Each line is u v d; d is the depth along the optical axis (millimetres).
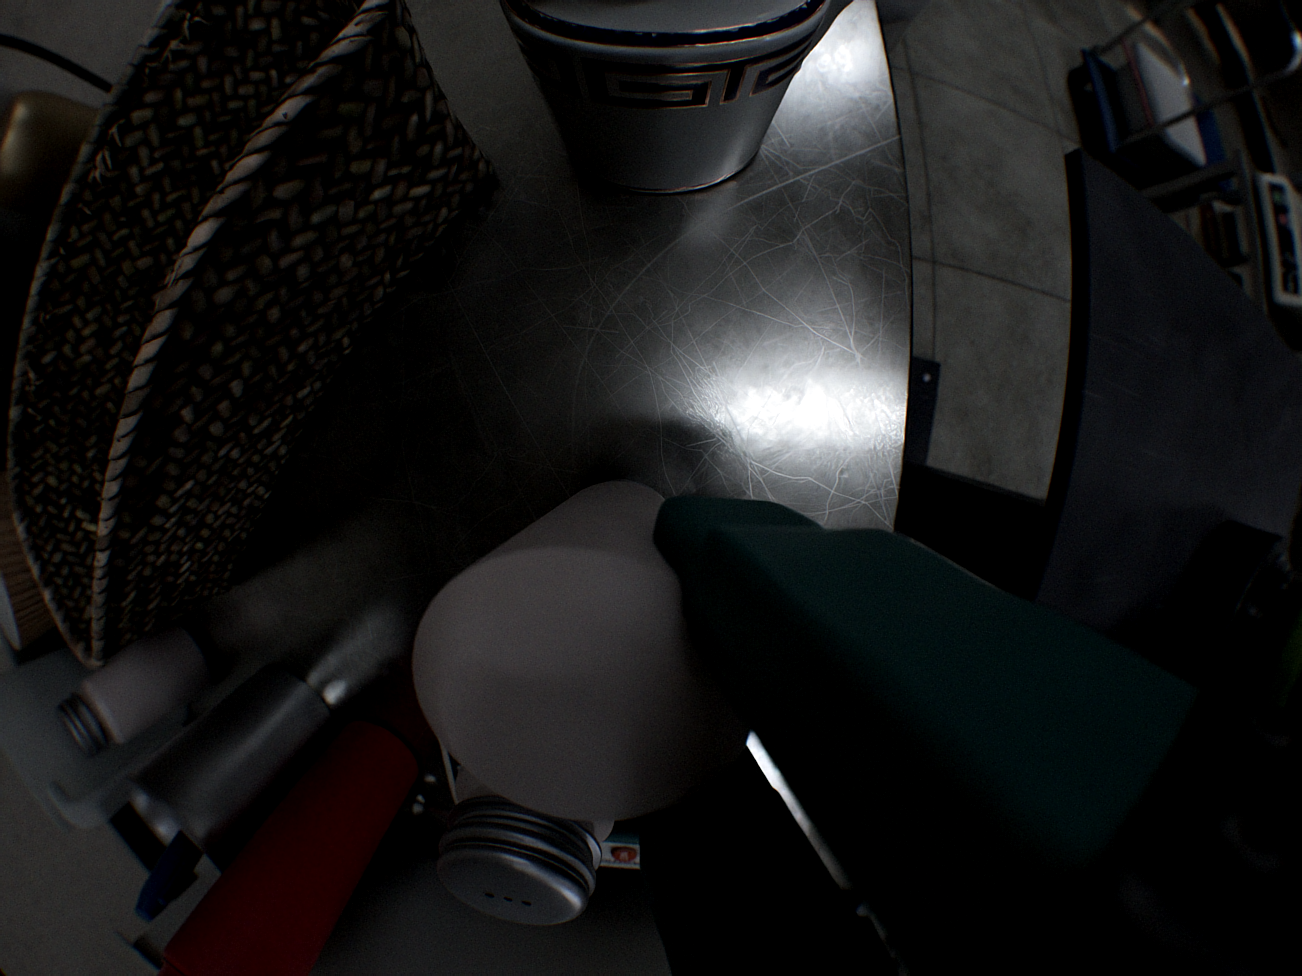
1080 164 110
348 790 138
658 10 57
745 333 149
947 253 920
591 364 151
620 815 57
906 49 790
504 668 52
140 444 68
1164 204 801
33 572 69
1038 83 773
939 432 1011
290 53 82
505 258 144
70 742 76
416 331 148
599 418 155
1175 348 124
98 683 102
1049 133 814
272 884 80
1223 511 141
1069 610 149
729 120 94
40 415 71
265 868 84
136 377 57
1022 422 1003
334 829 118
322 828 114
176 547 105
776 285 146
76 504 102
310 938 75
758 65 71
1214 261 111
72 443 94
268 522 163
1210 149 519
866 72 126
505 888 64
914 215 903
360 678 179
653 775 55
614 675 52
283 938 66
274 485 156
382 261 122
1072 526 141
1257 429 130
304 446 157
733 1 55
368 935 133
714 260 144
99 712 95
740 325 149
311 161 65
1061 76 753
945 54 783
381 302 139
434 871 193
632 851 176
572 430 156
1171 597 152
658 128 95
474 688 53
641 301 147
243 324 83
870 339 149
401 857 197
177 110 63
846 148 134
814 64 126
